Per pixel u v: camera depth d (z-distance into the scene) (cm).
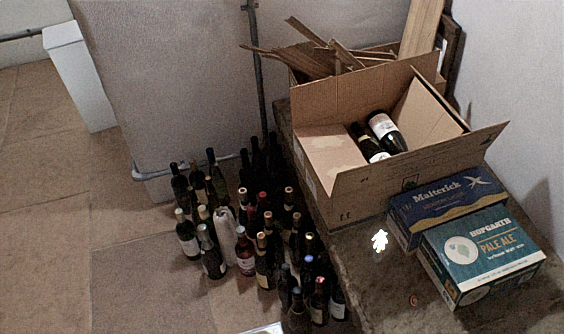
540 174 138.4
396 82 157.3
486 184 143.4
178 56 168.5
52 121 264.2
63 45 214.6
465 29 158.4
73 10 146.7
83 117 245.9
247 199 185.4
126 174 233.0
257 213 187.1
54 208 220.4
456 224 134.1
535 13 124.1
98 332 177.4
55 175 235.1
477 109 163.8
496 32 142.6
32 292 190.2
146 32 158.4
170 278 192.1
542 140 134.0
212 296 185.6
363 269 139.8
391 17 181.4
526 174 145.3
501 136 153.4
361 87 153.5
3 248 206.0
